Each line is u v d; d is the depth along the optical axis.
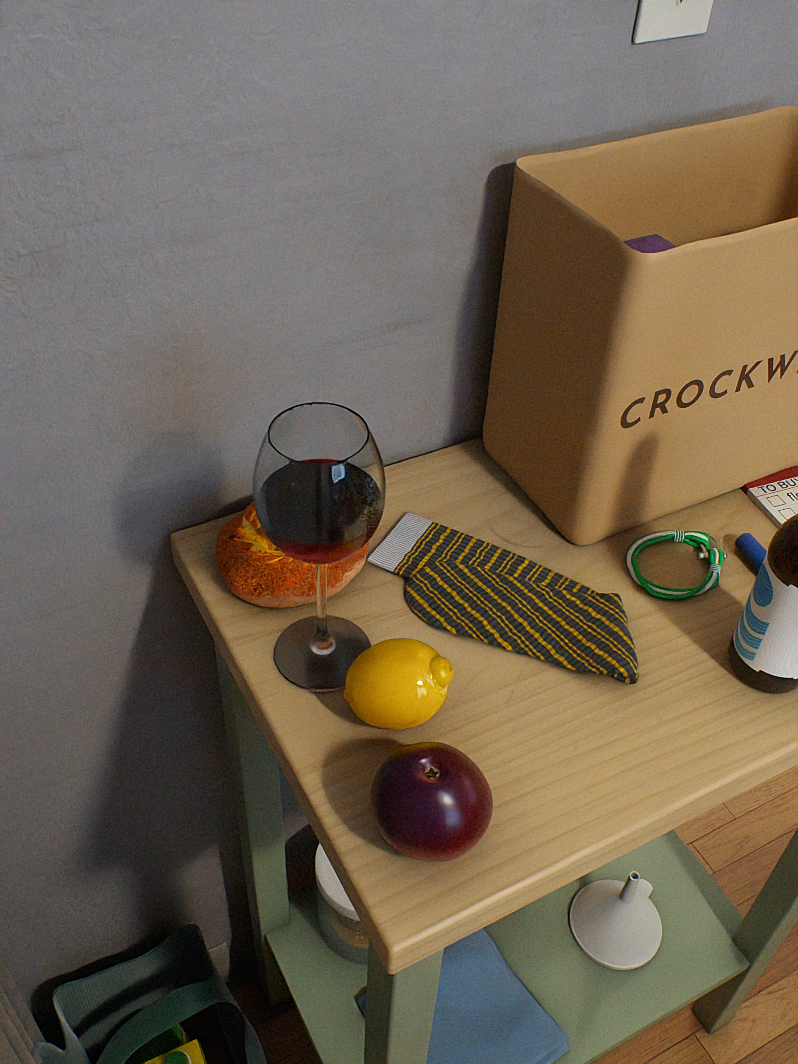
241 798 1.056
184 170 0.663
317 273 0.763
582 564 0.834
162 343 0.737
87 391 0.732
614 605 0.780
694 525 0.874
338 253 0.761
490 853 0.643
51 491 0.772
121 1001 1.276
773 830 1.636
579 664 0.746
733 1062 1.377
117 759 1.015
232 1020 1.290
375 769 0.684
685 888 1.322
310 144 0.694
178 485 0.829
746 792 1.685
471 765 0.626
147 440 0.785
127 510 0.819
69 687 0.916
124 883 1.163
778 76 0.865
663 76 0.802
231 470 0.846
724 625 0.792
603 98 0.788
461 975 1.209
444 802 0.598
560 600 0.791
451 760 0.615
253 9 0.620
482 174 0.778
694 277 0.697
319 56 0.658
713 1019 1.376
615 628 0.761
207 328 0.747
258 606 0.786
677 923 1.287
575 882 1.322
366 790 0.672
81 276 0.675
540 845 0.648
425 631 0.775
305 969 1.226
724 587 0.822
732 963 1.253
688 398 0.784
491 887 0.626
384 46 0.675
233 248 0.716
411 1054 0.817
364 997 1.180
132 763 1.030
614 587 0.817
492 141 0.764
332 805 0.663
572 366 0.768
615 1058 1.374
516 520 0.869
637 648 0.771
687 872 1.339
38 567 0.813
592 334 0.730
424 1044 0.817
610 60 0.769
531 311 0.794
